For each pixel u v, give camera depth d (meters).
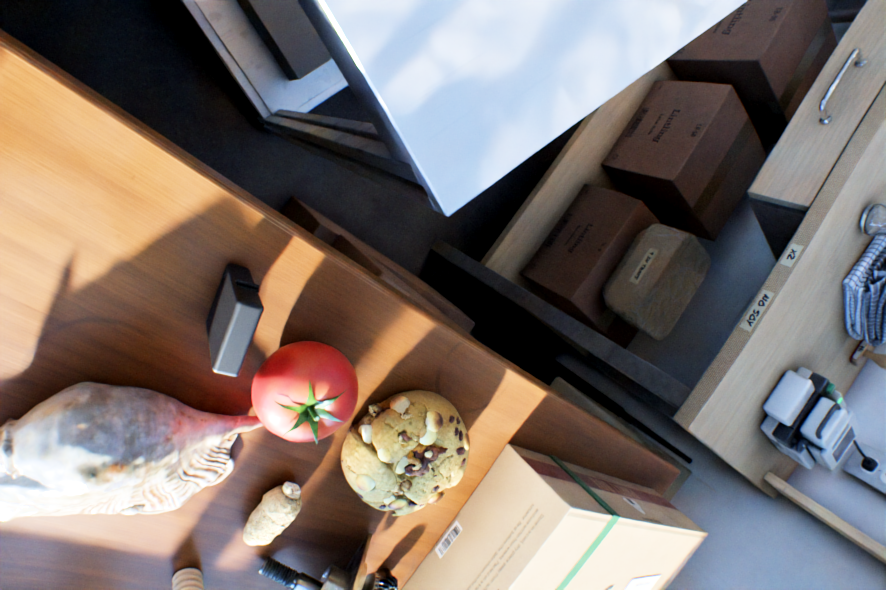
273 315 0.278
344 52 0.291
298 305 0.283
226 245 0.252
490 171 0.354
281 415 0.253
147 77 0.941
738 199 1.222
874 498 0.882
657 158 1.136
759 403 0.756
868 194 0.708
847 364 0.930
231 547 0.318
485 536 0.380
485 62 0.323
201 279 0.252
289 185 1.166
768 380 0.742
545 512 0.353
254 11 0.792
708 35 1.168
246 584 0.335
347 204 1.251
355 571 0.332
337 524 0.355
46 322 0.221
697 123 1.094
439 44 0.304
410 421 0.312
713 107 1.081
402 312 0.317
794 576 0.909
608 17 0.354
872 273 0.743
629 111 1.256
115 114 0.207
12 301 0.210
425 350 0.336
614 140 1.266
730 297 1.327
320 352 0.263
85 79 0.888
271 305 0.275
